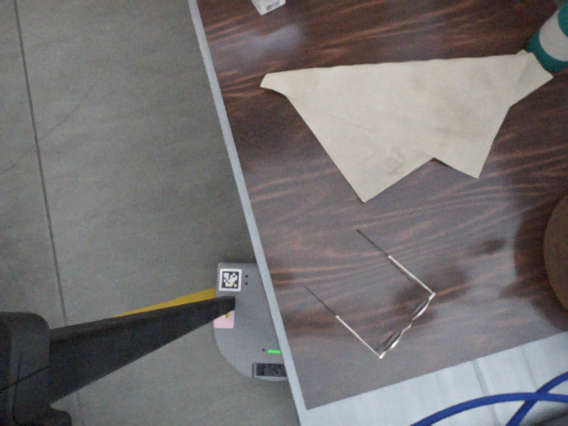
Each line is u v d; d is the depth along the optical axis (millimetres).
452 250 553
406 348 528
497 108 587
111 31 1417
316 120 593
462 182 573
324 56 615
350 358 526
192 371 1184
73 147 1329
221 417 1158
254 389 1173
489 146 581
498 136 587
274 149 585
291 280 547
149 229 1271
